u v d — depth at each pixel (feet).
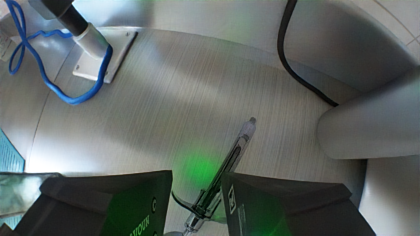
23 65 0.599
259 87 0.490
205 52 0.528
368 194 0.310
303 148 0.436
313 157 0.427
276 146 0.442
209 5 0.399
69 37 0.589
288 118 0.462
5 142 0.446
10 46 0.621
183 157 0.441
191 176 0.427
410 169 0.181
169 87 0.497
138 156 0.444
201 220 0.340
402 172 0.206
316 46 0.401
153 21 0.522
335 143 0.355
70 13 0.295
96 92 0.489
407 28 0.187
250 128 0.416
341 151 0.341
